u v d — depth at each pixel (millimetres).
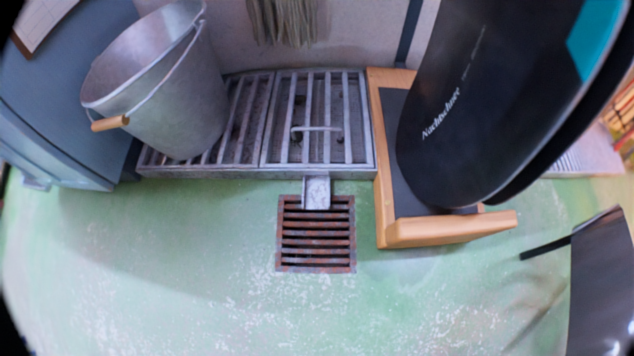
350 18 438
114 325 291
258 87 546
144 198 428
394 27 452
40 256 311
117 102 201
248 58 539
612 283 81
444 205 268
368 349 318
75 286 308
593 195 417
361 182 446
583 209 401
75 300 289
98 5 195
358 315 345
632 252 68
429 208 357
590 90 85
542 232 387
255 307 349
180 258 378
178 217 413
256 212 421
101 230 387
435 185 293
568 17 64
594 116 86
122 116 206
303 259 387
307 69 518
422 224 267
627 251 77
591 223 170
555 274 339
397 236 271
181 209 421
